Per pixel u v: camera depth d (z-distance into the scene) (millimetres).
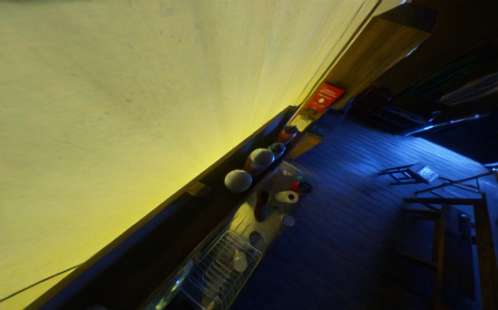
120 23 118
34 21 90
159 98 197
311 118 1217
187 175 519
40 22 92
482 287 1053
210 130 381
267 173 558
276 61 370
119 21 117
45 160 151
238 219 907
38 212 192
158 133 248
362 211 1868
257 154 360
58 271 359
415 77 2203
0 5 80
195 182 377
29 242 221
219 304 691
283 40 321
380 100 2460
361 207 1897
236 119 459
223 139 514
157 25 135
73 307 331
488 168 2600
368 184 2106
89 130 162
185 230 439
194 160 462
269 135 695
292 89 715
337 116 1608
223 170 531
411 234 1781
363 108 2732
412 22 605
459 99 2051
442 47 1838
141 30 130
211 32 181
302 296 1343
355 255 1581
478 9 1514
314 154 2294
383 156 2451
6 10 82
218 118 368
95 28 110
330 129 1475
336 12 418
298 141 669
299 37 363
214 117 347
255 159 351
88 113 149
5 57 92
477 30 1612
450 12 1615
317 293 1368
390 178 2214
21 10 85
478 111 2075
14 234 191
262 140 672
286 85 593
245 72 299
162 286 352
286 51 367
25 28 90
